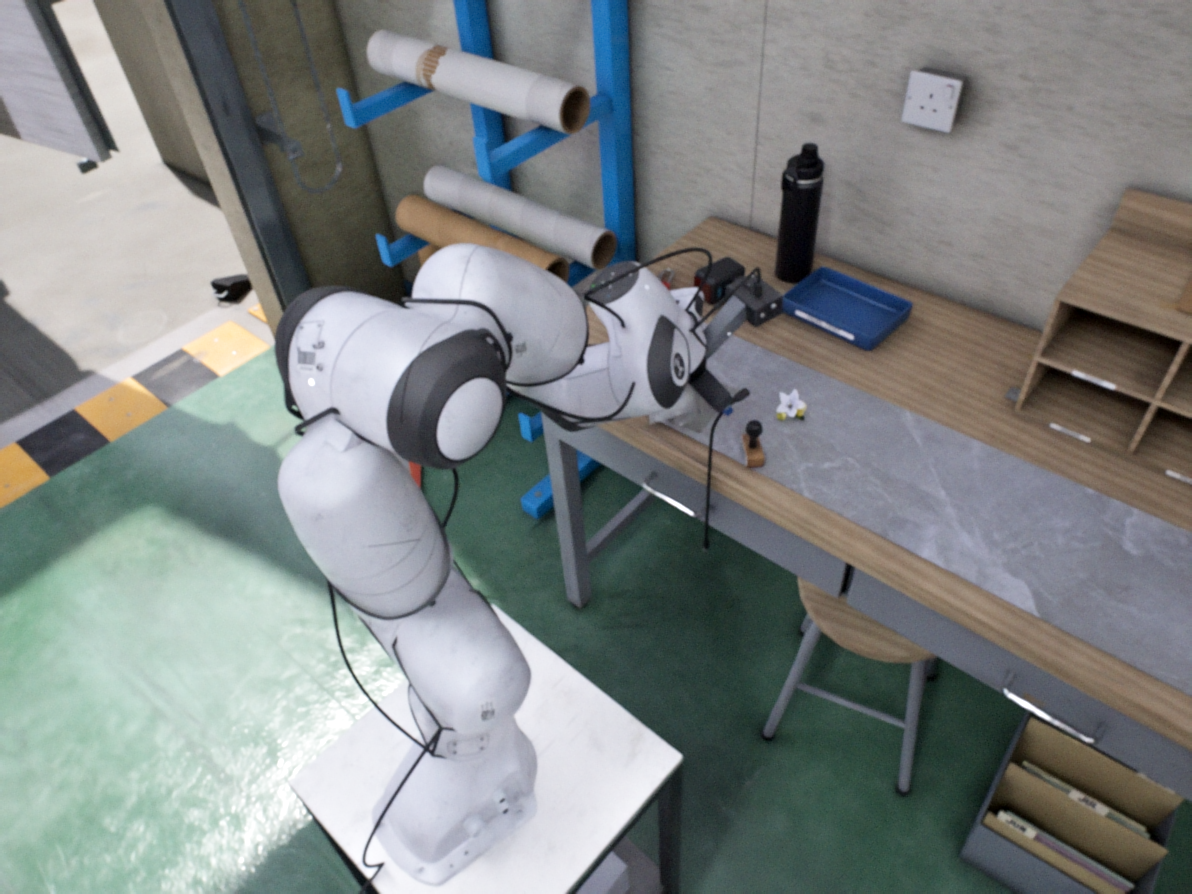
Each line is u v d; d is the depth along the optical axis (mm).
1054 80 1326
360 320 678
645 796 1106
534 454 2532
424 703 865
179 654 2117
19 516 2495
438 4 2152
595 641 2062
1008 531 1242
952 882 1630
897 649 1489
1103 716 1133
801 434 1412
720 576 2173
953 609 1171
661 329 1003
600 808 1099
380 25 2353
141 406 2809
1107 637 1110
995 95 1396
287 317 715
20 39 2131
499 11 2026
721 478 1359
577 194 2205
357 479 682
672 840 1296
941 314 1619
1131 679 1069
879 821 1719
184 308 3214
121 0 3444
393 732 1194
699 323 1078
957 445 1371
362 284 2939
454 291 711
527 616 2126
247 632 2149
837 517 1286
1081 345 1344
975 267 1588
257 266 2717
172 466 2602
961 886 1624
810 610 1561
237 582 2265
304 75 2458
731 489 1355
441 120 2410
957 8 1361
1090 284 1269
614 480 2435
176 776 1889
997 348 1538
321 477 678
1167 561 1186
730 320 1142
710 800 1772
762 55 1635
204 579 2280
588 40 1896
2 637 2190
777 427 1428
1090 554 1204
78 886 1735
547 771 1139
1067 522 1246
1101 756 1585
